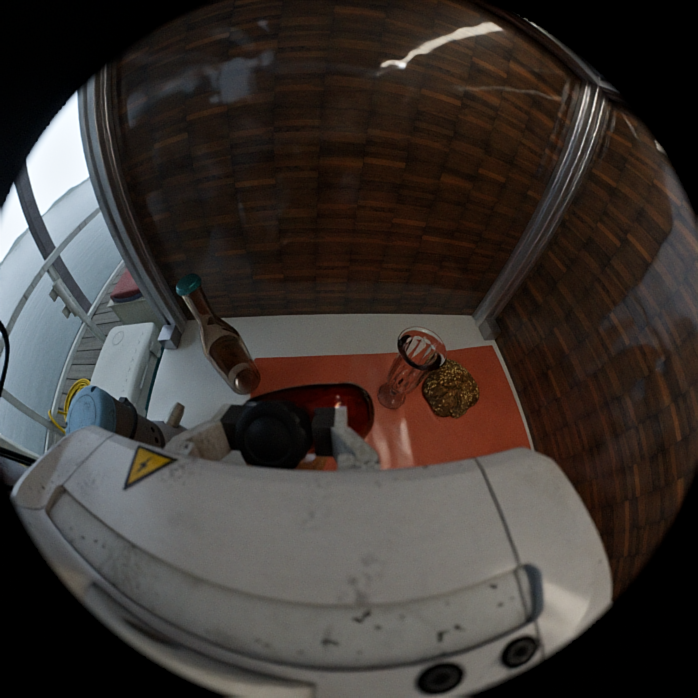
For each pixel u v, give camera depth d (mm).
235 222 298
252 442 85
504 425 387
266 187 262
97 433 56
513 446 361
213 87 121
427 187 281
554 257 304
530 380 392
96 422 129
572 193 212
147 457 53
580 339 266
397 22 67
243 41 74
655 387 109
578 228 231
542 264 338
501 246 370
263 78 131
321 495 51
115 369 730
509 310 453
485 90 136
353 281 431
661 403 93
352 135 215
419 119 193
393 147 230
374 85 155
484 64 99
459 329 518
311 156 235
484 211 310
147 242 278
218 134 181
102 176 129
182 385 372
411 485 52
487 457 58
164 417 331
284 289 428
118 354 774
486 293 483
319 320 489
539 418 357
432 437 369
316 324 483
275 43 89
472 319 543
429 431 375
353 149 232
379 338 478
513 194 274
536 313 372
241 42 74
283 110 175
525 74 87
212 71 100
